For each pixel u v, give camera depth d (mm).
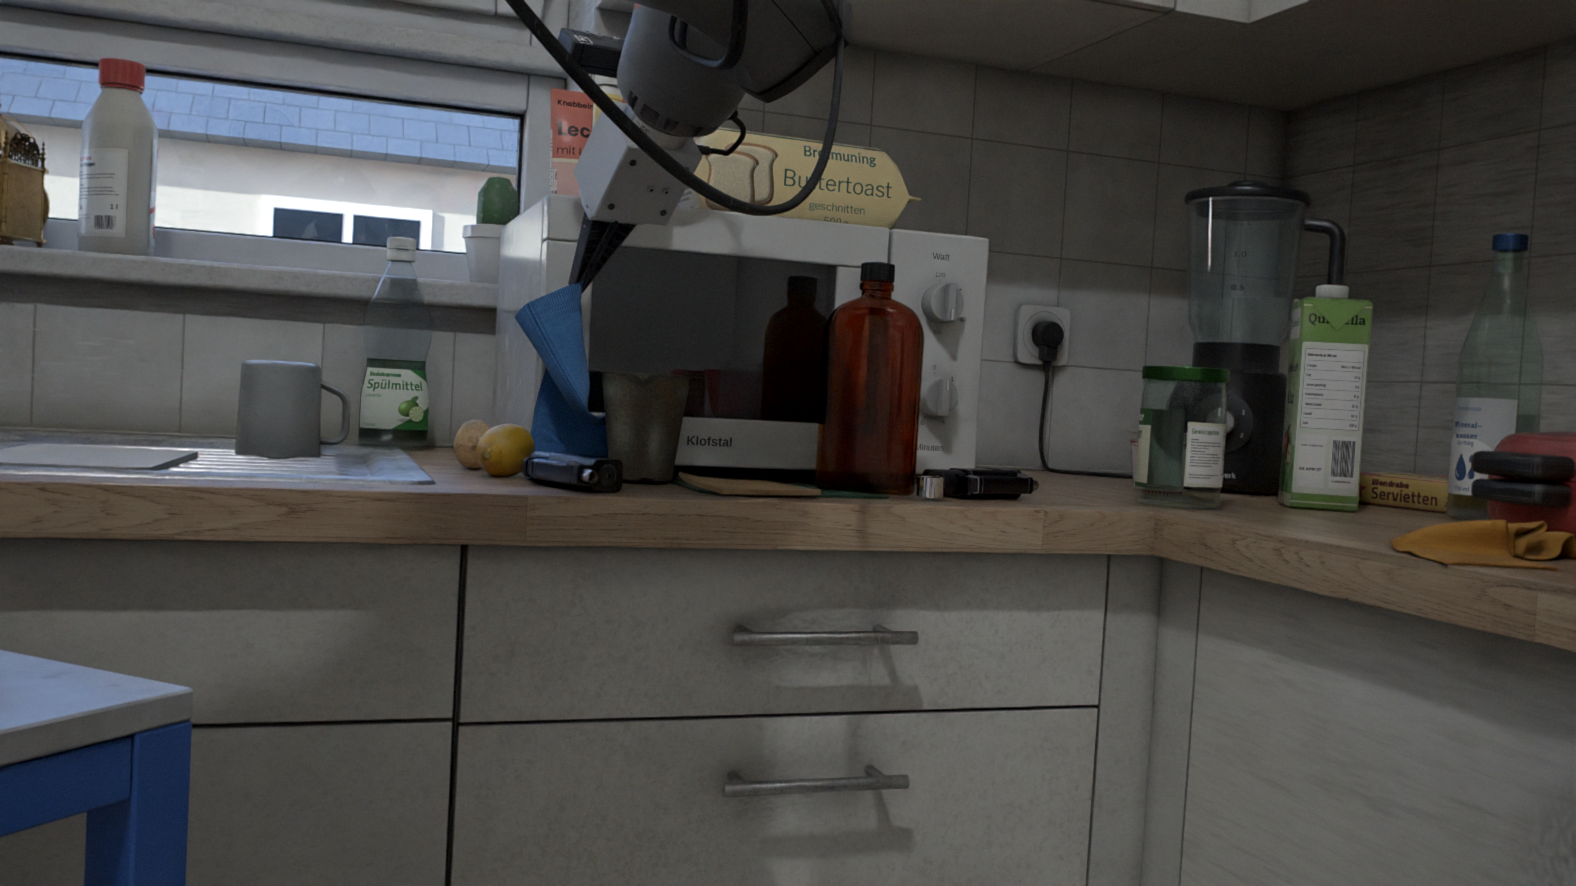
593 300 1261
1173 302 1949
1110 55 1737
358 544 1044
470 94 1784
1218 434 1304
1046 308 1868
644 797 1131
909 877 1218
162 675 1003
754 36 931
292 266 1724
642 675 1125
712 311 1307
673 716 1137
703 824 1150
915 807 1216
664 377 1202
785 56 967
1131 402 1935
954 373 1388
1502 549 977
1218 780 1197
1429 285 1726
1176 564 1271
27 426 1471
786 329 1333
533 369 1287
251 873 1031
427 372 1609
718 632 1145
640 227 1271
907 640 1155
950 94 1814
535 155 1817
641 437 1207
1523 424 1381
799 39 961
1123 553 1229
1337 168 1891
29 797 587
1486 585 887
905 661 1204
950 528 1169
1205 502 1416
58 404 1481
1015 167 1852
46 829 983
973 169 1831
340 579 1041
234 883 1028
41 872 983
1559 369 1541
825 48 984
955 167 1822
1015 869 1254
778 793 1125
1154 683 1296
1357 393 1379
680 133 1076
